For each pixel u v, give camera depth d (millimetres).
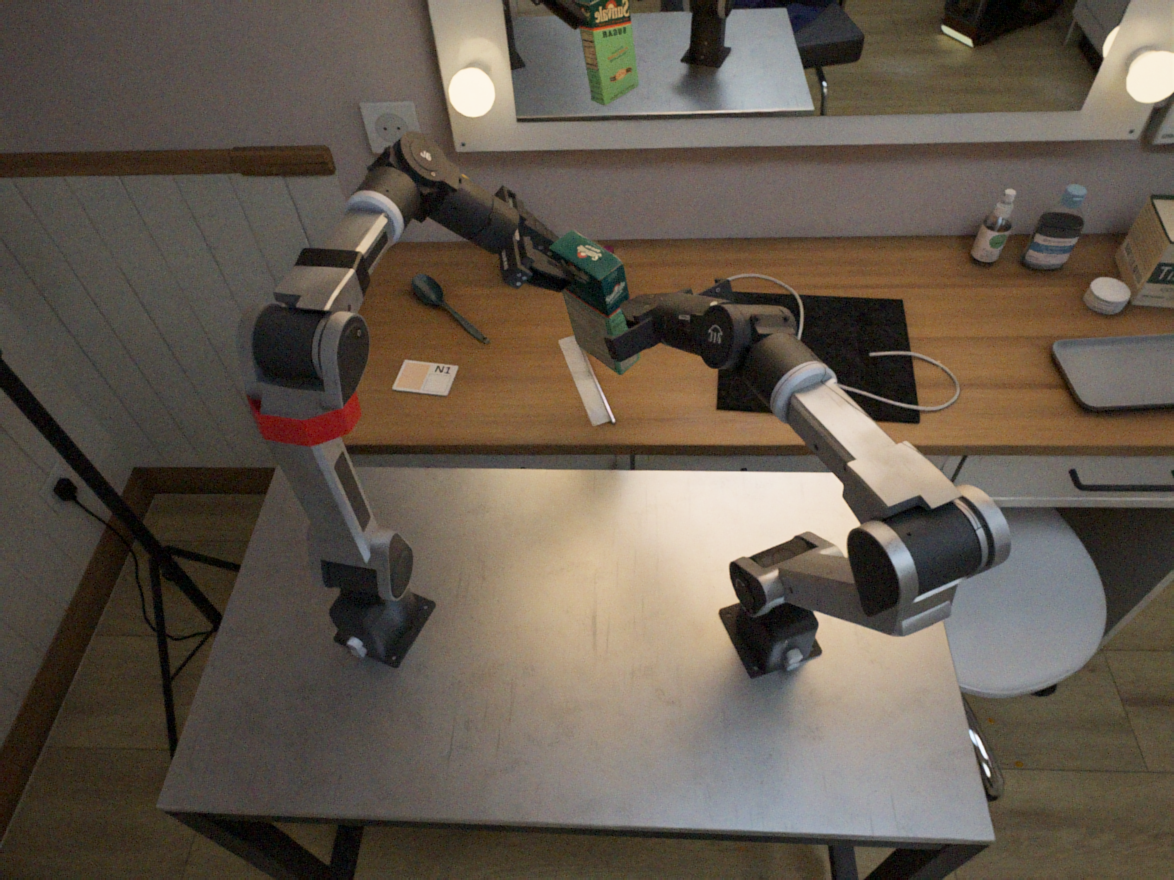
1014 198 1333
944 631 943
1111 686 1680
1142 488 1136
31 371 1662
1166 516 1407
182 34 1171
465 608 987
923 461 593
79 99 1255
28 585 1655
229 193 1374
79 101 1258
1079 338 1225
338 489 751
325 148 1294
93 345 1673
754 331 708
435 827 877
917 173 1303
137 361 1706
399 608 926
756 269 1354
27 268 1519
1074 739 1618
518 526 1057
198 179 1355
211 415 1843
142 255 1485
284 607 998
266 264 1496
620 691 915
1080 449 1109
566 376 1221
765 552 851
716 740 877
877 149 1273
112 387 1774
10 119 1286
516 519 1064
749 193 1343
